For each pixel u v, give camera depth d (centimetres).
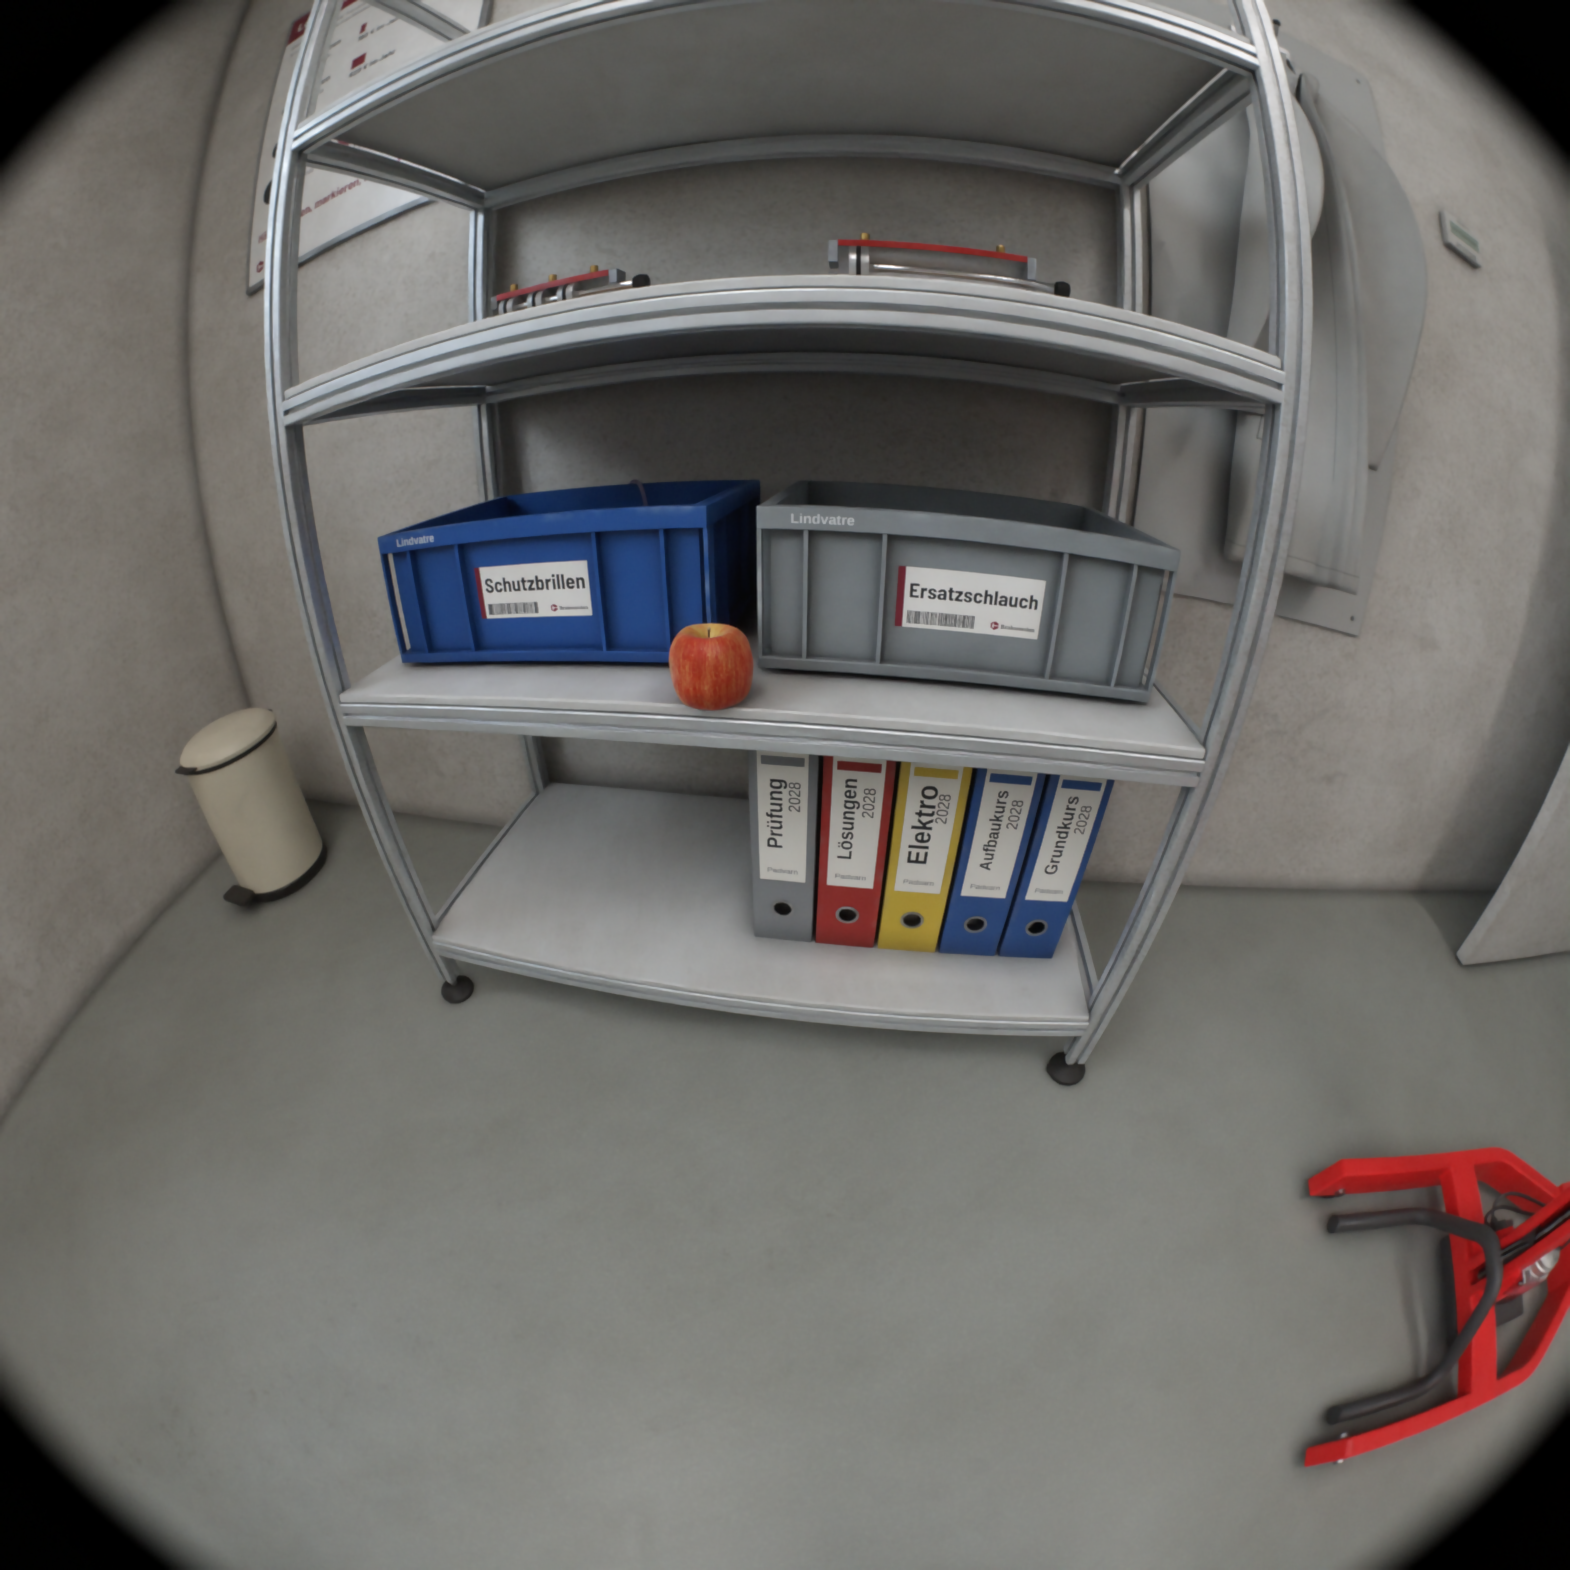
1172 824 57.5
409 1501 24.3
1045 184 54.6
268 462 90.3
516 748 120.3
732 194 62.3
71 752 70.6
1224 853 109.4
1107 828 110.6
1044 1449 35.2
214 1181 52.4
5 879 51.8
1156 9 13.4
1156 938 102.8
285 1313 40.3
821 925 83.5
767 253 67.6
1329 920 101.4
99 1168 43.5
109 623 77.0
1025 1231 60.6
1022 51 26.6
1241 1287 46.5
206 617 106.5
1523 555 58.4
